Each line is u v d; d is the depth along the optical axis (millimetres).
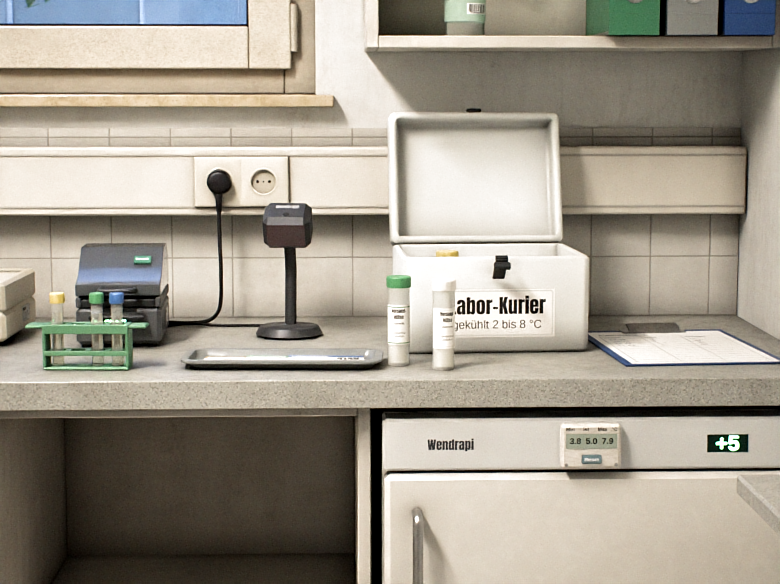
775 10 2462
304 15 2850
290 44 2835
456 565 2221
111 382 2170
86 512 2792
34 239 2755
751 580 2237
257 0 2823
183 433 2781
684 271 2798
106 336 2448
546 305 2398
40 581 2553
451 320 2249
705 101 2771
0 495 2257
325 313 2786
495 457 2209
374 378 2192
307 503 2803
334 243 2772
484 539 2218
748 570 2236
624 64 2759
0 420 2258
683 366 2287
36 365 2297
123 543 2801
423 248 2572
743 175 2726
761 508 1624
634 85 2764
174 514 2798
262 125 2751
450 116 2616
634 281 2797
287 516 2804
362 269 2779
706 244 2794
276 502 2801
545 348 2406
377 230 2772
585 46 2485
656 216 2785
